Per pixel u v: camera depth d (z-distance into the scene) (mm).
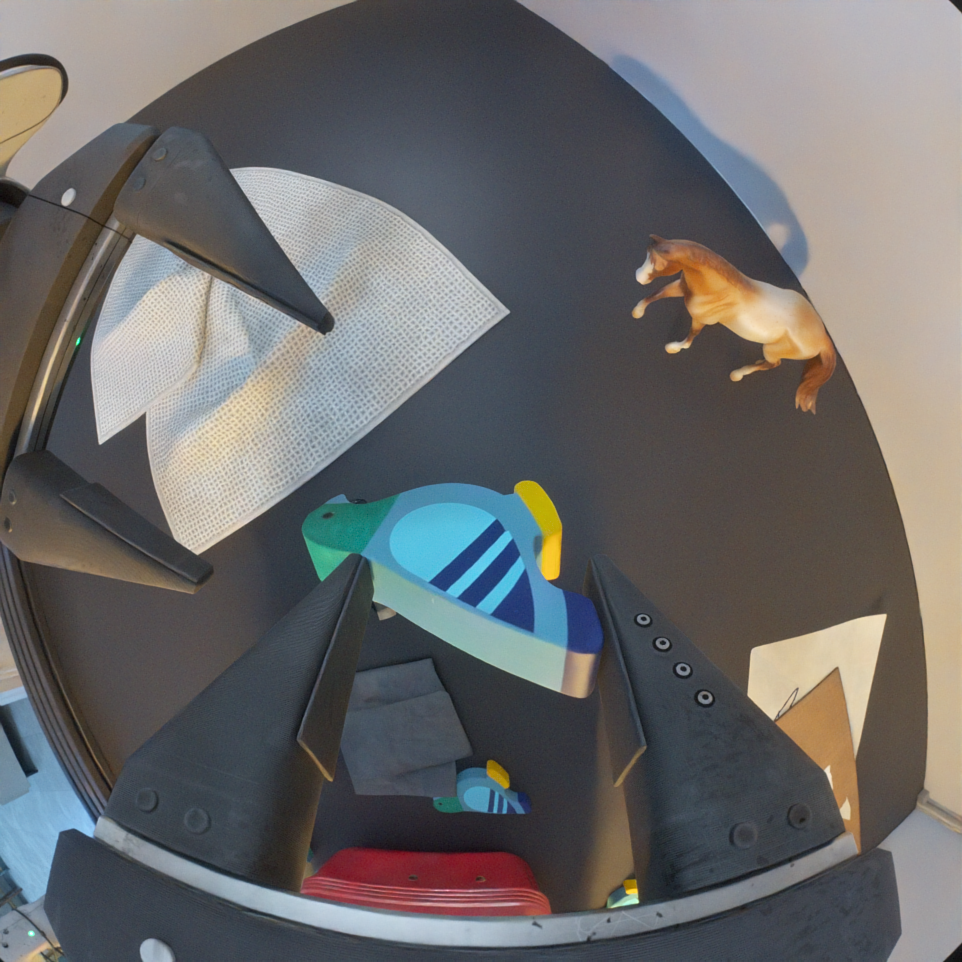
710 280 256
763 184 350
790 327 257
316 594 91
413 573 102
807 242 341
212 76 465
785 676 346
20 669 335
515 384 384
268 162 425
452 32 445
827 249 319
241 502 380
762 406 374
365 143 421
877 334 307
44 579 386
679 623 358
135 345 395
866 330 320
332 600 90
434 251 397
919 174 161
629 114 415
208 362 395
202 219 84
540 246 397
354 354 389
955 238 161
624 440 376
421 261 396
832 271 328
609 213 399
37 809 1018
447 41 442
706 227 394
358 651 95
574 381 382
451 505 127
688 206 398
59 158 427
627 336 385
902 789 309
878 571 350
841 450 366
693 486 369
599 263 393
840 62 153
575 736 352
